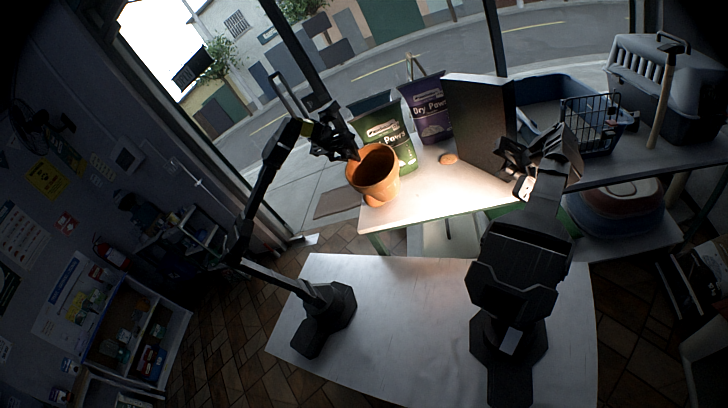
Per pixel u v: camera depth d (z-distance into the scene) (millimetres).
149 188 1584
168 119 1152
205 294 2359
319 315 756
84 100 894
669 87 305
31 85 641
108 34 656
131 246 2004
